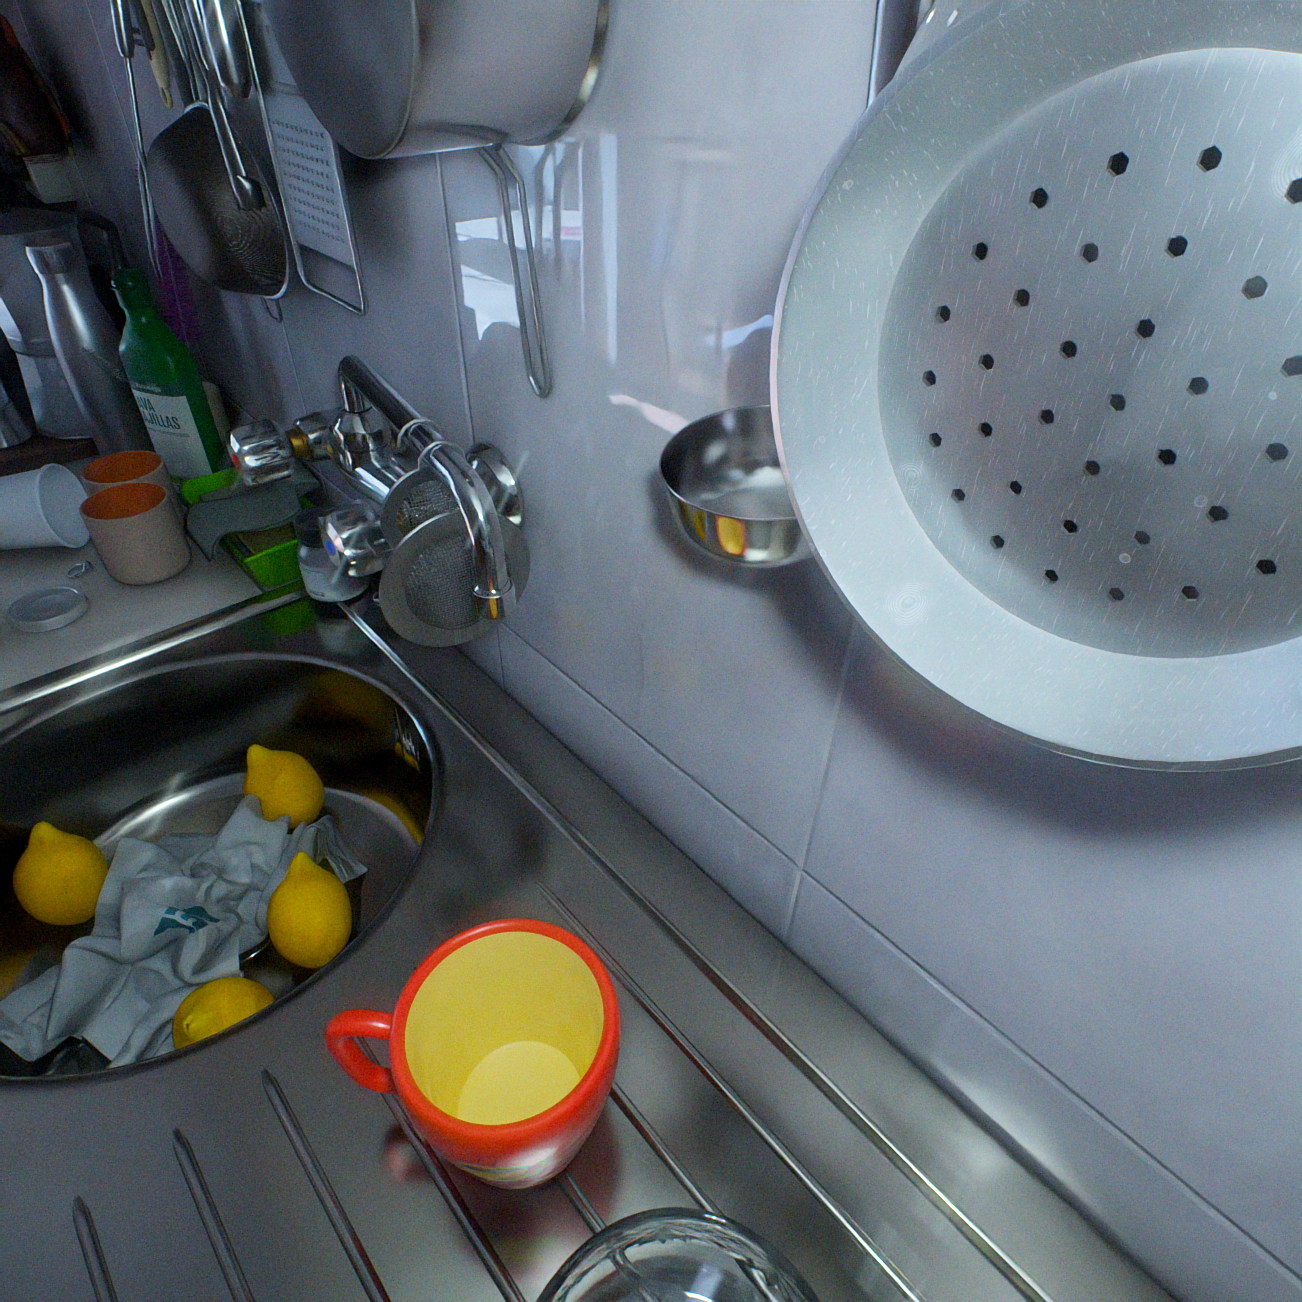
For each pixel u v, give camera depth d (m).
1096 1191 0.408
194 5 0.540
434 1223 0.418
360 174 0.543
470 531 0.422
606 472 0.471
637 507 0.462
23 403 1.098
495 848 0.600
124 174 0.958
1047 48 0.123
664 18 0.317
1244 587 0.144
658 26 0.320
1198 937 0.306
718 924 0.546
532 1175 0.393
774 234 0.320
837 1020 0.497
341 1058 0.410
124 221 1.044
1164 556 0.152
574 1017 0.449
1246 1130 0.326
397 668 0.755
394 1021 0.387
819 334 0.173
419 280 0.542
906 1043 0.480
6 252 0.916
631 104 0.346
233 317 0.871
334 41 0.330
